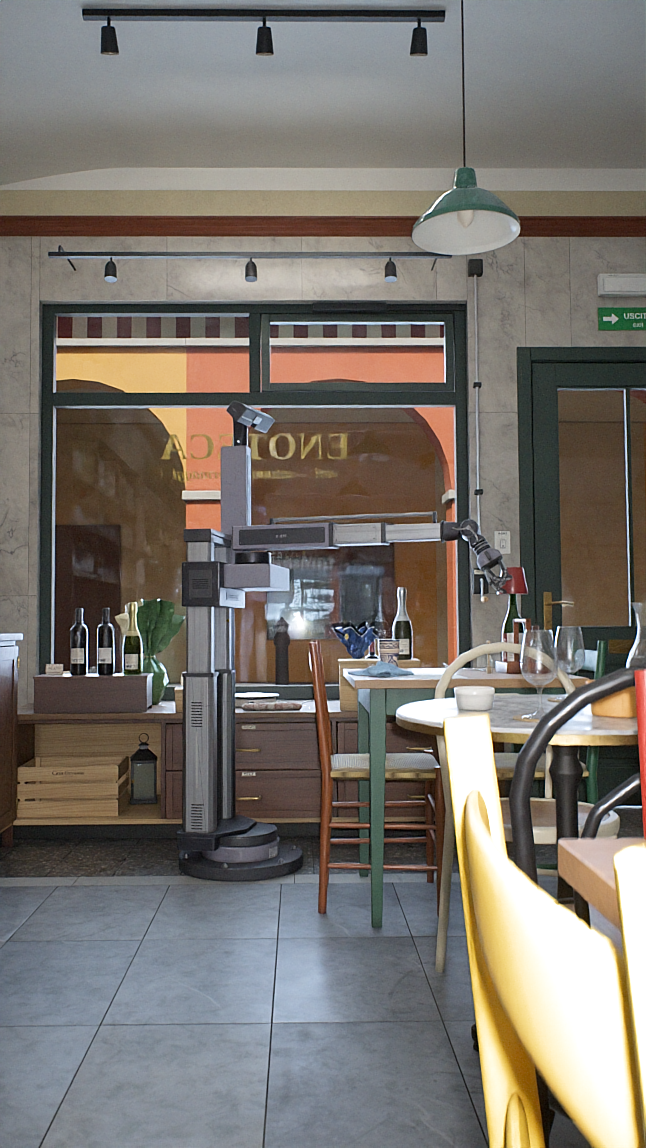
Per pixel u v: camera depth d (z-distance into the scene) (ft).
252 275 14.837
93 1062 6.618
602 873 2.070
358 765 10.458
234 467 12.775
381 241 16.096
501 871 1.185
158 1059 6.659
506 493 15.903
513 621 10.956
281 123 14.702
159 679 14.844
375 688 9.489
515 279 16.098
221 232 15.985
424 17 12.015
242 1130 5.716
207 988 7.958
